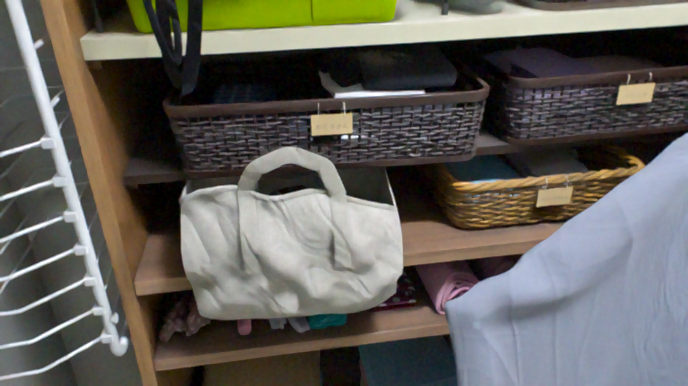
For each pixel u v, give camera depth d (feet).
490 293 2.382
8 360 3.309
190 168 2.381
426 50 2.728
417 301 3.030
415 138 2.404
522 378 2.588
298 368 3.629
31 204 3.591
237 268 2.315
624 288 2.501
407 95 2.293
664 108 2.647
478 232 2.752
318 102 2.260
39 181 3.530
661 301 2.566
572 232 2.372
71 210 2.127
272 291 2.384
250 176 2.181
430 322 2.879
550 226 2.787
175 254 2.641
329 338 2.792
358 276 2.438
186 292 2.997
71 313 4.010
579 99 2.542
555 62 2.900
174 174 2.459
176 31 1.926
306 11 2.129
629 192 2.318
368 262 2.386
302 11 2.127
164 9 1.886
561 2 2.302
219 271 2.323
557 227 2.778
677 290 2.551
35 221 3.648
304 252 2.326
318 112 2.270
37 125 3.369
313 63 3.050
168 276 2.487
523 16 2.250
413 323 2.875
